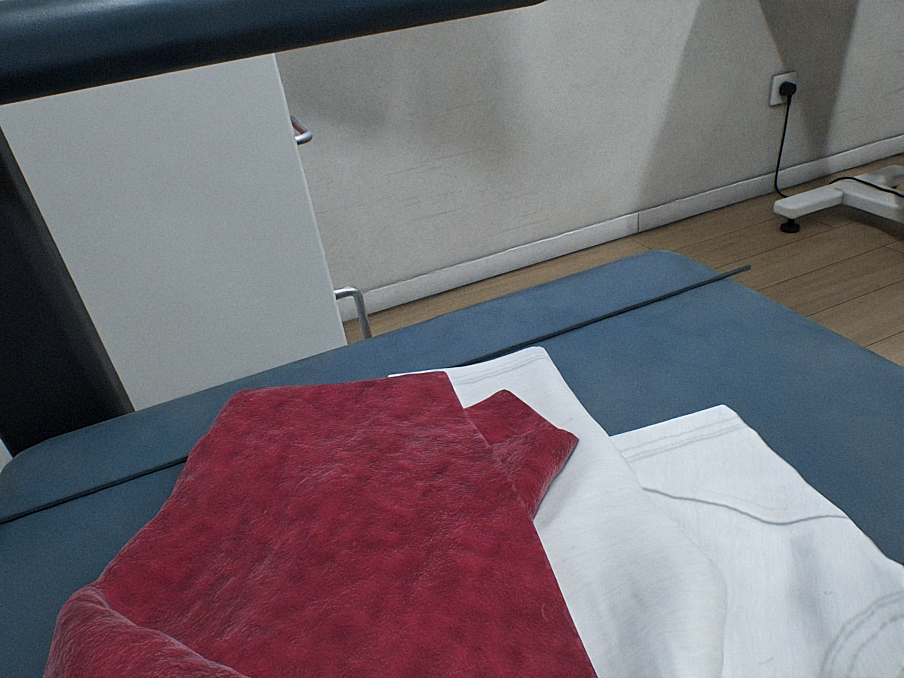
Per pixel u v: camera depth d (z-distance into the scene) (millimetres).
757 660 203
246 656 207
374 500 253
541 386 326
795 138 1915
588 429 292
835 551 223
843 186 1714
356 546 237
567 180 1679
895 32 1884
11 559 286
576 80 1566
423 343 398
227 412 306
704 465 278
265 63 527
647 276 435
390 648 203
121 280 557
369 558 233
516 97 1526
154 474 324
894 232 1640
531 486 255
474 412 320
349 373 380
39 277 355
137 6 303
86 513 306
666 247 1728
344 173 1450
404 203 1536
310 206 593
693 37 1636
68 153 501
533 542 230
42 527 301
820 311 1377
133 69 316
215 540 257
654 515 235
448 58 1426
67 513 307
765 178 1923
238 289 600
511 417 314
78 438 358
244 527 259
